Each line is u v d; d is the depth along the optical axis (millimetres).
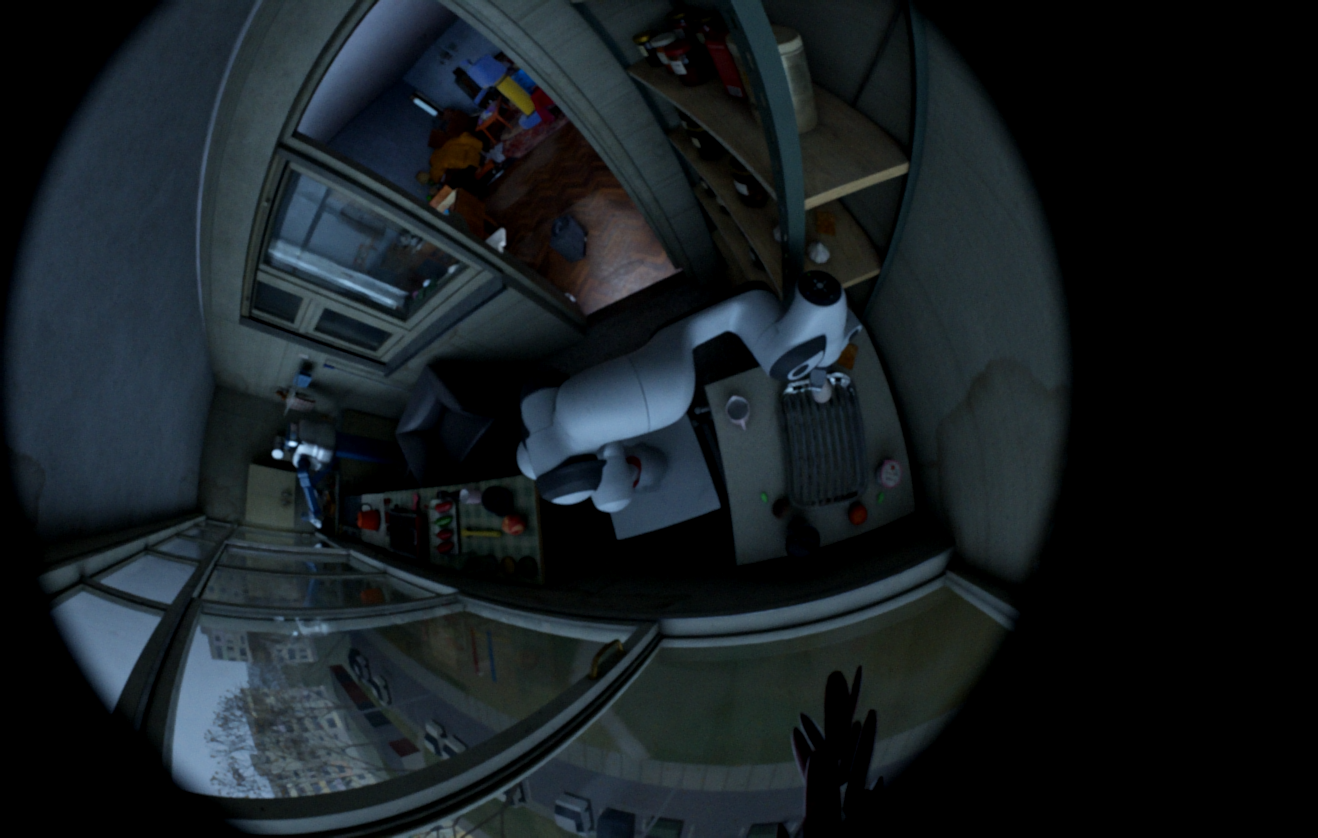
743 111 347
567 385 395
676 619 541
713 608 523
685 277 1835
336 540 2228
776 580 539
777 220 550
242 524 2110
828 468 540
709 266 1581
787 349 336
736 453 732
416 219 1244
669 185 1097
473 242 1466
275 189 878
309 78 523
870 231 365
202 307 1276
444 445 2244
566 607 768
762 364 388
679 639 513
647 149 942
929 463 294
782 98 153
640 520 961
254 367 2124
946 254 150
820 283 290
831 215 443
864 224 377
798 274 409
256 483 2263
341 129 3237
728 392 792
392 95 4446
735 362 1516
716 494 822
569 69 654
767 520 618
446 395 1981
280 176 832
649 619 581
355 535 2276
